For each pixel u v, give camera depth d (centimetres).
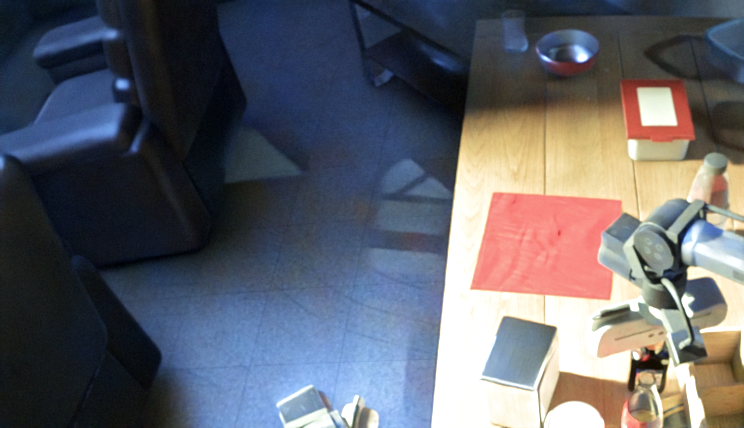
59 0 347.1
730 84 152.9
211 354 214.6
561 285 124.6
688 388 107.0
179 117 196.8
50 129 182.4
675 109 136.9
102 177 193.2
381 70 285.1
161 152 196.5
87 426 170.5
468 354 118.3
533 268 126.8
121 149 185.0
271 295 225.1
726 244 75.8
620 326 92.5
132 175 194.8
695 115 147.3
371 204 243.5
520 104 150.7
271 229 240.3
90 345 164.5
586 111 148.7
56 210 201.0
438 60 259.7
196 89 209.0
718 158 111.4
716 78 154.1
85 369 163.9
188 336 218.7
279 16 317.0
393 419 200.6
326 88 281.0
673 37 163.1
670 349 87.8
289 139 265.0
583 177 138.2
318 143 262.5
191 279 230.9
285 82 285.8
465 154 143.0
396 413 201.5
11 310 125.9
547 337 102.8
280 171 255.6
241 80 289.7
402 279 225.7
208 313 222.9
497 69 158.0
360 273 227.8
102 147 182.1
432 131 262.0
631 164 139.7
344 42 299.0
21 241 124.4
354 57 291.8
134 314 224.8
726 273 76.2
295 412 74.6
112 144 181.9
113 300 177.9
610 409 112.2
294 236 237.8
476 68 158.5
